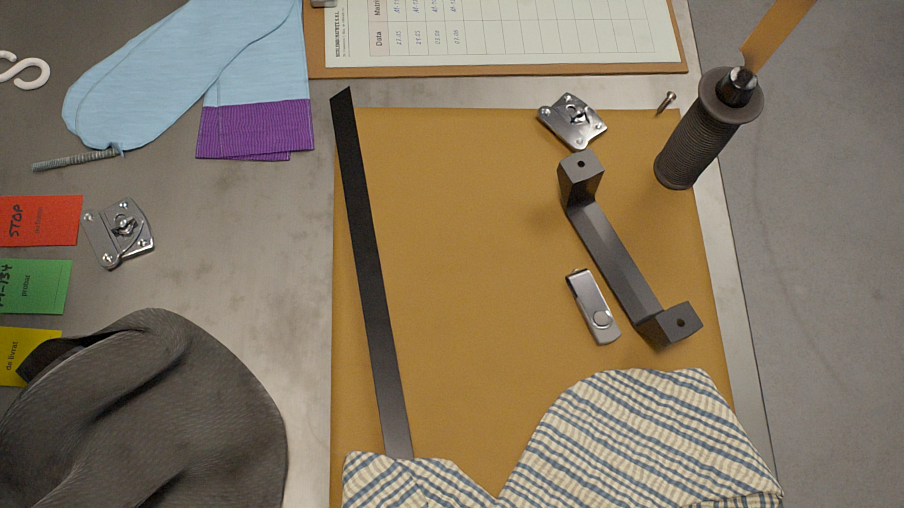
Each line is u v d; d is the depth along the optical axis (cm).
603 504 49.9
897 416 143.3
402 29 64.8
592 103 63.7
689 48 66.7
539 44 65.2
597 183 57.4
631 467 51.3
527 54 64.7
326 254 56.7
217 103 60.8
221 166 59.0
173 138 59.7
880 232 158.8
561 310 56.2
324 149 60.2
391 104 62.3
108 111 59.7
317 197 58.5
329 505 49.8
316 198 58.5
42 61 60.9
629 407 53.1
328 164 59.7
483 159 60.8
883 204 161.6
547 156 61.3
